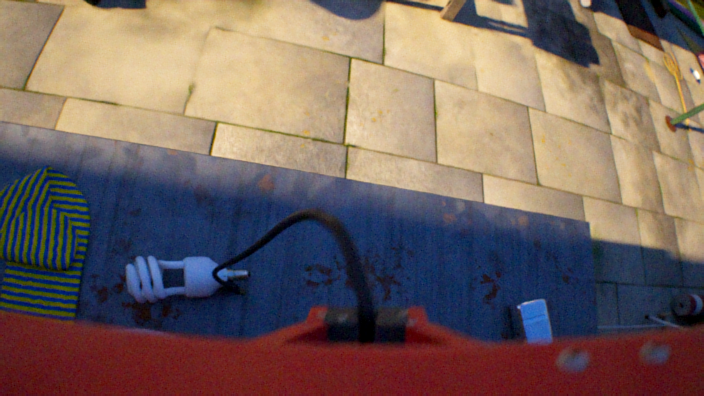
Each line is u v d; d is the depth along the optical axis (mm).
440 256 535
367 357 77
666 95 2331
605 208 1759
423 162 1530
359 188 534
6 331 76
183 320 420
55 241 396
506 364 71
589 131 1903
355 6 1707
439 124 1614
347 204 521
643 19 2595
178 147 1280
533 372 67
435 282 521
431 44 1758
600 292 1589
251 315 443
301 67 1516
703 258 1917
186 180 472
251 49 1481
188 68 1381
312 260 485
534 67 1932
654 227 1841
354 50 1618
